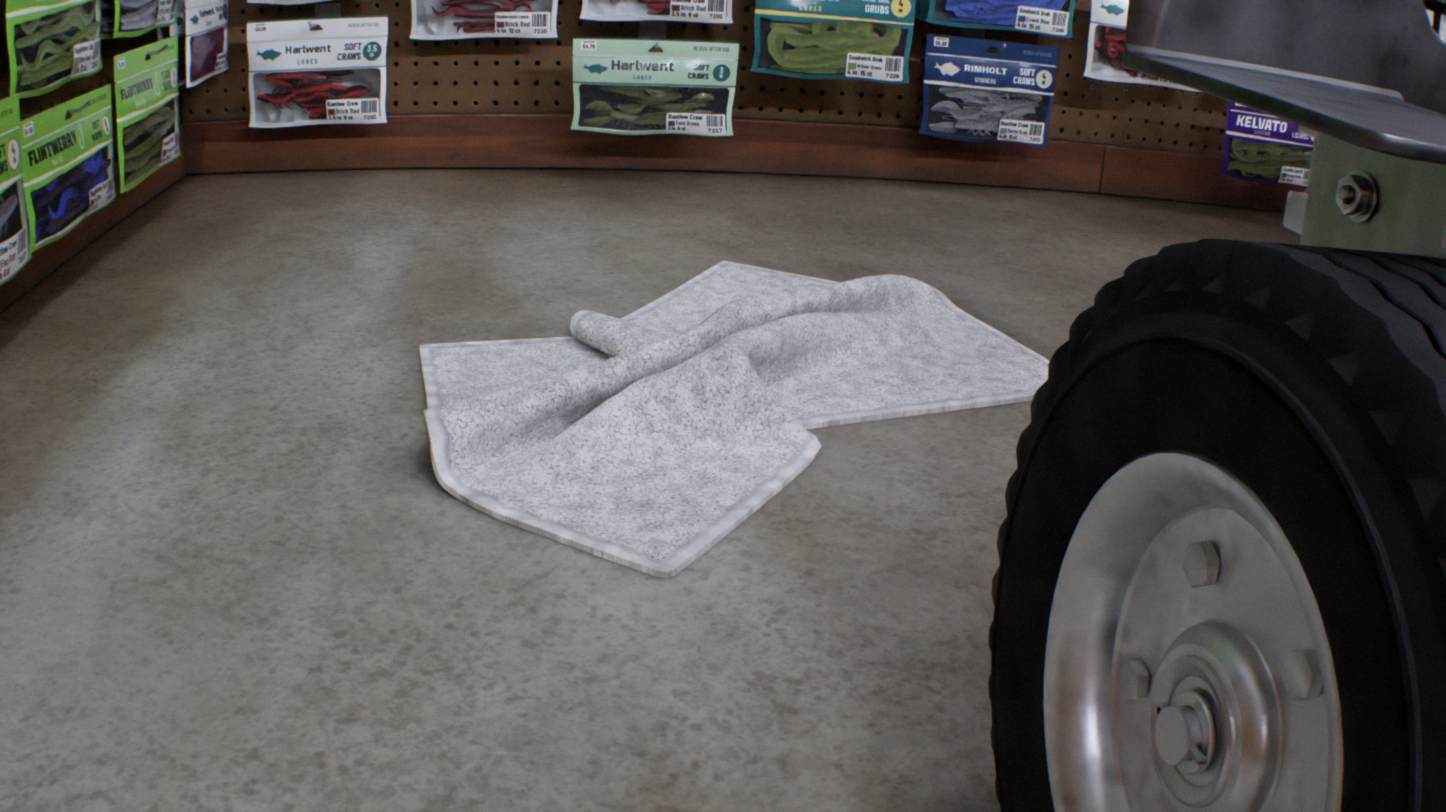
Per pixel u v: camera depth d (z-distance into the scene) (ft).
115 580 1.688
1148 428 0.903
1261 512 0.761
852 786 1.412
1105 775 1.062
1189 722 0.872
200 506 1.939
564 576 1.836
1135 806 1.029
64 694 1.405
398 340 2.756
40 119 2.602
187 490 1.989
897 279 3.091
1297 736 0.784
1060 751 1.091
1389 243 0.956
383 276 3.219
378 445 2.222
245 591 1.708
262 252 3.404
